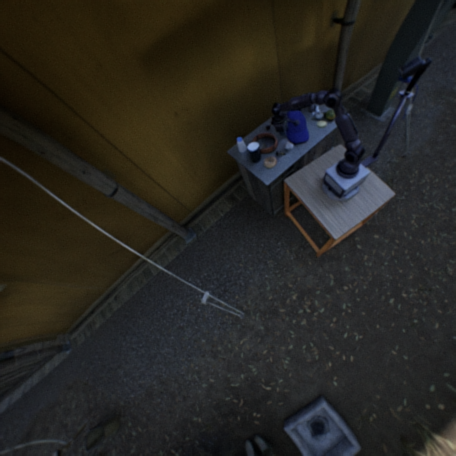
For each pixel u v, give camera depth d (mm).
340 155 1153
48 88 612
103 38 608
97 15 560
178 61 886
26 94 586
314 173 1161
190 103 1140
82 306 1882
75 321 1976
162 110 1059
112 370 1716
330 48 1404
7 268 988
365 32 1480
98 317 2014
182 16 709
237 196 2039
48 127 706
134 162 1201
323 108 1206
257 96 1419
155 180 1428
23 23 503
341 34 1180
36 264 1137
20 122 532
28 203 856
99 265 1649
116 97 833
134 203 1206
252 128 1674
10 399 1959
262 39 1034
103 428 1344
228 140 1609
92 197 1158
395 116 671
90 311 2051
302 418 1062
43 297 1375
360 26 1388
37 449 1616
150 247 2000
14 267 1018
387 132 723
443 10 1055
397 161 1646
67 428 1598
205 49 912
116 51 670
